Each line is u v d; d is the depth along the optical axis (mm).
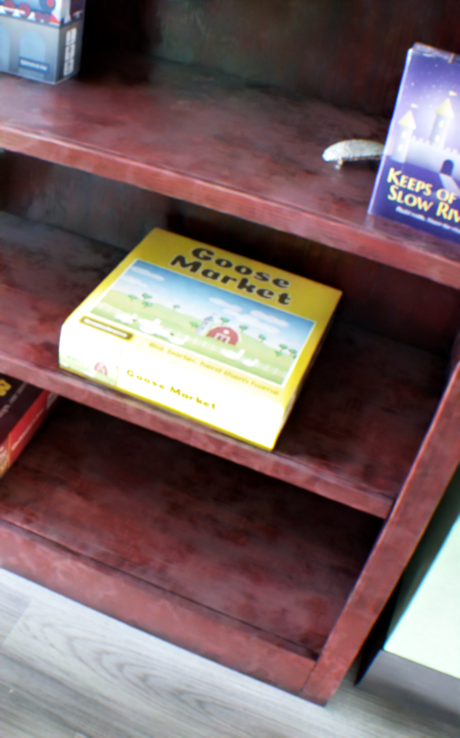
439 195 818
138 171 931
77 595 1376
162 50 1194
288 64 1116
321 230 862
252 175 921
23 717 1226
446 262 810
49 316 1258
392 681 1231
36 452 1512
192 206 1307
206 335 1118
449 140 784
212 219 1302
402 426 1103
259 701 1252
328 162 961
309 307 1179
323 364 1199
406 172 826
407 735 1198
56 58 1071
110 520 1398
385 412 1124
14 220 1464
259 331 1131
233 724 1222
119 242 1408
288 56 1110
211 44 1154
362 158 965
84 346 1125
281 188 901
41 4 1041
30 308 1271
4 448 1417
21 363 1174
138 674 1288
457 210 815
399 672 1214
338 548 1362
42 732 1207
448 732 1198
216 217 1297
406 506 976
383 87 1067
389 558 1028
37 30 1064
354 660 1308
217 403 1061
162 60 1190
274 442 1050
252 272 1241
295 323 1148
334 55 1077
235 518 1409
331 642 1156
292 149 981
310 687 1227
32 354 1189
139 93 1085
